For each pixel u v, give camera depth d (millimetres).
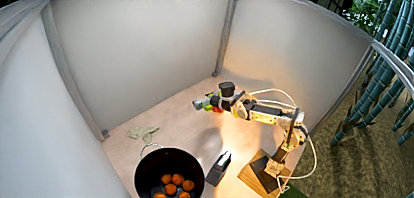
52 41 360
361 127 1971
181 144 895
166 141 893
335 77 747
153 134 908
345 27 560
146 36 721
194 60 1118
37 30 222
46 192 79
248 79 1242
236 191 731
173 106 1096
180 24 832
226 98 676
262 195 711
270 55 1013
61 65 437
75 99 553
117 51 646
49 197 79
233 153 897
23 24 78
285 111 580
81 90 593
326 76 789
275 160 649
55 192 95
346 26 553
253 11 940
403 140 1293
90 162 332
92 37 512
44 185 82
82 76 566
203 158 851
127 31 626
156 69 903
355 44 578
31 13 104
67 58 467
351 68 649
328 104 843
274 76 1064
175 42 889
